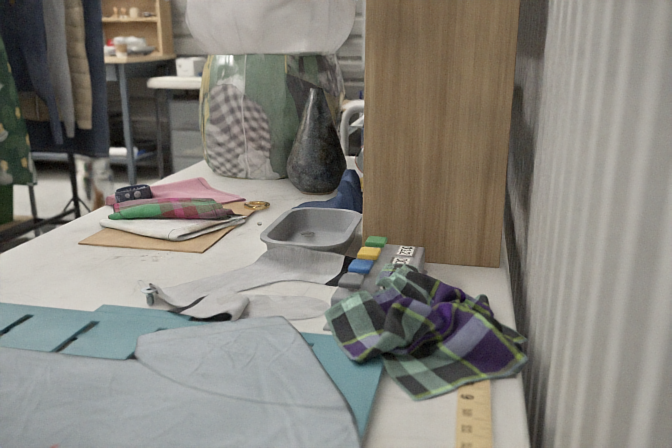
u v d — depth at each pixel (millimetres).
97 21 2818
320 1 1346
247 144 1422
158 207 1110
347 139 1820
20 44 2506
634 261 325
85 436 511
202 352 647
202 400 562
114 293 831
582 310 475
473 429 542
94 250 994
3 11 2503
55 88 2678
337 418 539
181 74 4753
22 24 2484
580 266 473
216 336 680
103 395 570
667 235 271
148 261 947
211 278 876
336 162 1304
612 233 389
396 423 557
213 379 596
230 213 1133
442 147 892
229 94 1386
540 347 706
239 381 593
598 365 412
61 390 577
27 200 4238
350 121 4864
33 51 2510
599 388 415
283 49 1360
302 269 908
